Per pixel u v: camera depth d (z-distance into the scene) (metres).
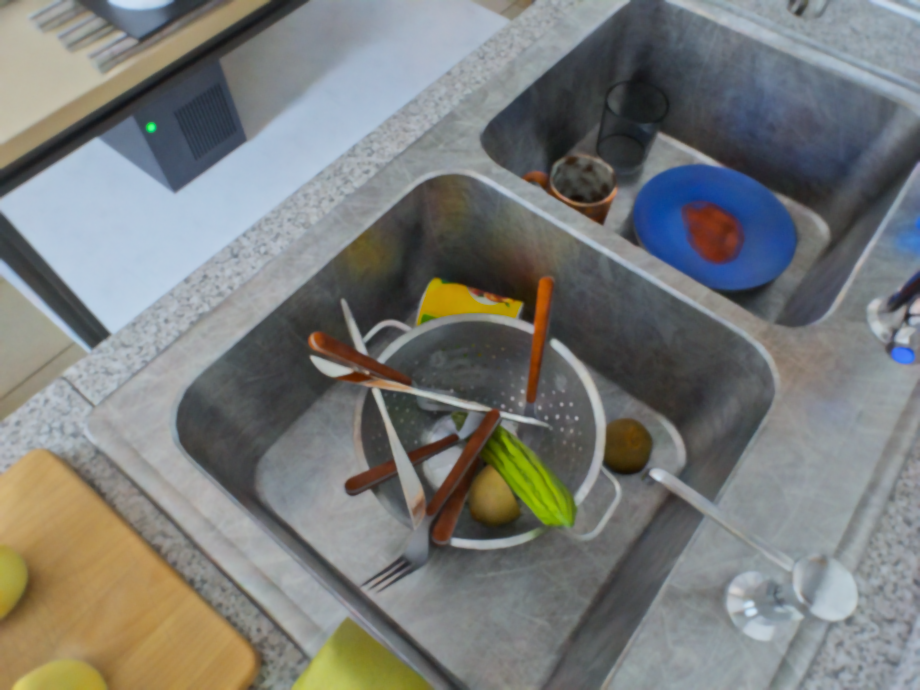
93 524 0.424
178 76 0.915
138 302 1.324
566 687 0.479
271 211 0.588
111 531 0.421
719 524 0.365
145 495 0.452
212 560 0.430
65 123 0.811
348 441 0.656
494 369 0.643
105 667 0.382
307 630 0.408
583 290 0.624
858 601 0.427
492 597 0.583
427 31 1.796
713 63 0.780
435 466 0.624
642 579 0.494
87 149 1.542
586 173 0.754
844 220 0.779
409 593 0.584
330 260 0.563
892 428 0.488
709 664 0.404
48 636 0.389
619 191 0.837
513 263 0.669
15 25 0.873
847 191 0.772
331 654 0.375
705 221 0.795
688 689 0.397
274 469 0.640
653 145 0.881
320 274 0.562
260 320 0.530
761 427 0.488
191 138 1.421
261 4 0.948
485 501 0.534
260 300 0.536
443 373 0.640
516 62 0.696
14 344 1.534
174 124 1.365
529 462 0.524
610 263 0.575
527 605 0.580
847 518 0.452
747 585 0.419
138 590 0.403
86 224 1.426
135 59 0.842
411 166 0.617
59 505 0.429
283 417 0.640
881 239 0.581
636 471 0.638
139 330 0.522
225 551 0.432
